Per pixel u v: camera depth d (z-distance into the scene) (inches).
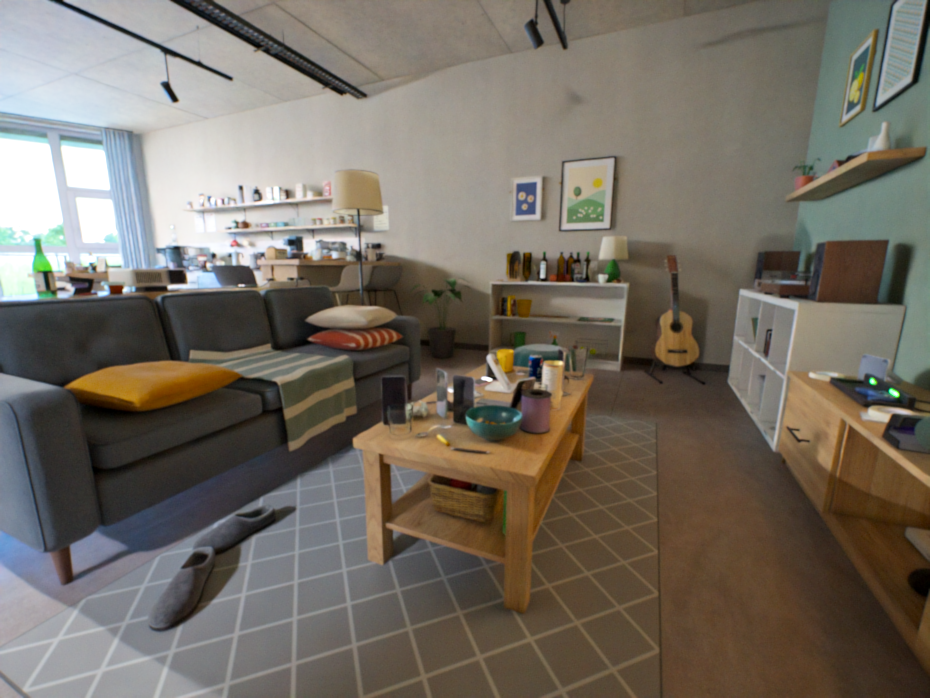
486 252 178.11
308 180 209.93
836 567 51.61
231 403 63.55
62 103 208.52
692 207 144.35
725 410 109.21
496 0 127.84
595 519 61.10
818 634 42.09
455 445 46.79
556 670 38.05
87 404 55.27
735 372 134.41
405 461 48.03
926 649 36.43
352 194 117.01
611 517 61.60
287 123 208.95
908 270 72.65
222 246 243.75
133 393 52.21
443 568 51.01
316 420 78.37
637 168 149.11
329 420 81.34
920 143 72.41
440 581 48.88
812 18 123.18
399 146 185.92
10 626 42.63
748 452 84.15
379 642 40.85
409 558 52.75
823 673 38.00
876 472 55.29
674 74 139.60
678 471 76.17
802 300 83.57
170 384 55.72
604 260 159.24
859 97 95.89
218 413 60.87
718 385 132.75
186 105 211.46
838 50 112.01
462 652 39.82
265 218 226.41
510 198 169.74
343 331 96.13
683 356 137.81
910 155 71.29
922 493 53.70
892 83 82.13
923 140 71.64
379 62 166.92
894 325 73.19
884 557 48.92
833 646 40.74
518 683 36.84
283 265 145.02
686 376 143.78
